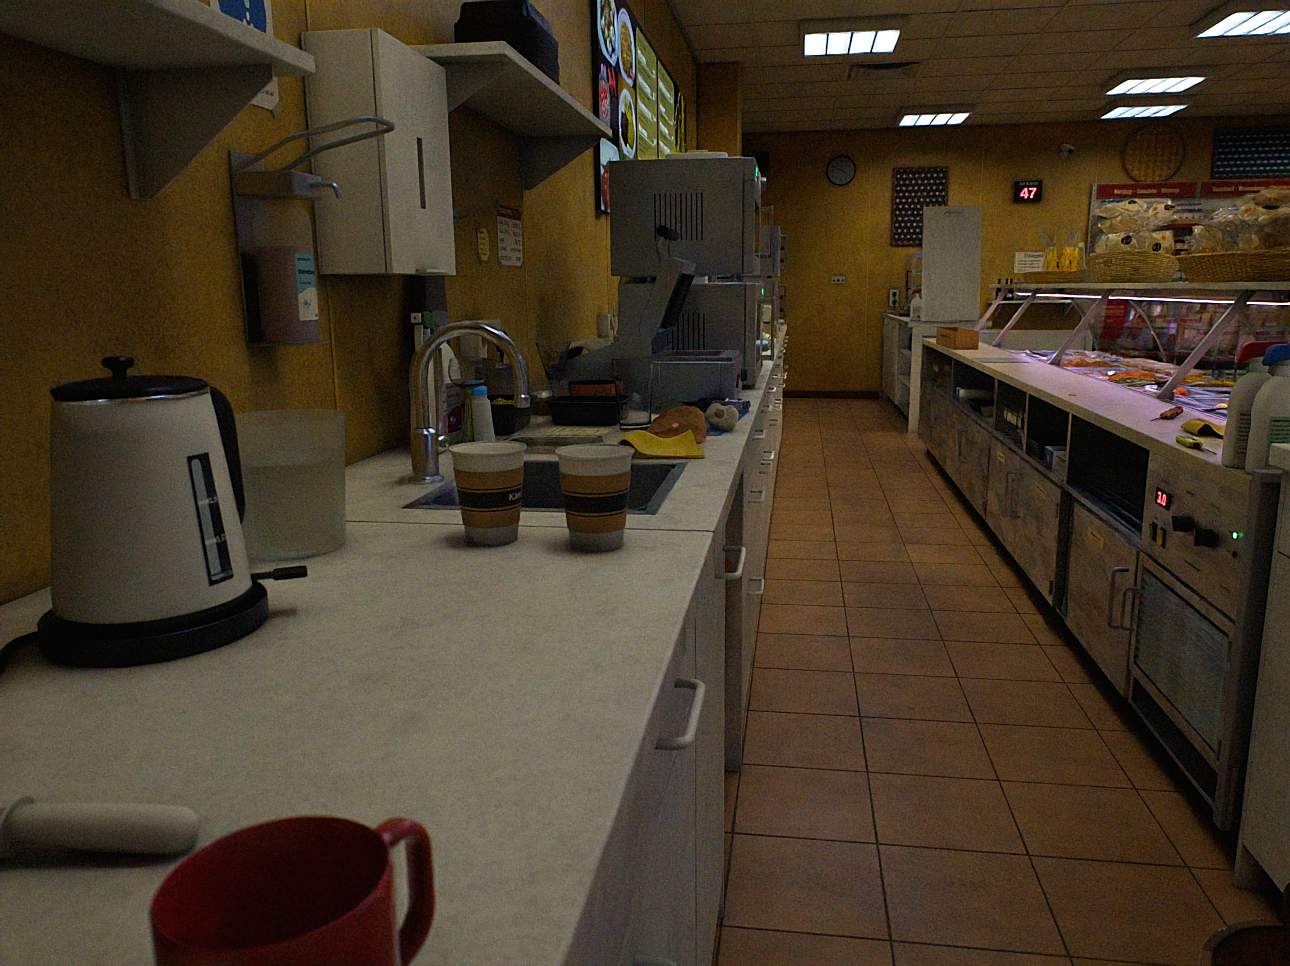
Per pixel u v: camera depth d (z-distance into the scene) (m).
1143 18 5.730
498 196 2.401
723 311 2.698
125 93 1.068
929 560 4.184
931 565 4.108
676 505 1.301
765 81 7.380
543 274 2.836
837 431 7.905
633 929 0.768
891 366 9.150
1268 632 1.792
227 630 0.803
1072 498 3.167
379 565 1.033
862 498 5.413
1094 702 2.750
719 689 1.622
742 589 2.297
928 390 6.412
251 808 0.550
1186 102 8.111
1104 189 9.359
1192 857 2.005
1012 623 3.396
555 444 1.745
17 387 0.933
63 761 0.608
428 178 1.626
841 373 10.172
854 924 1.807
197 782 0.580
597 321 3.598
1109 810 2.187
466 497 1.094
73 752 0.619
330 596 0.930
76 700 0.698
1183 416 2.678
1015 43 6.294
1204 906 1.847
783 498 5.439
